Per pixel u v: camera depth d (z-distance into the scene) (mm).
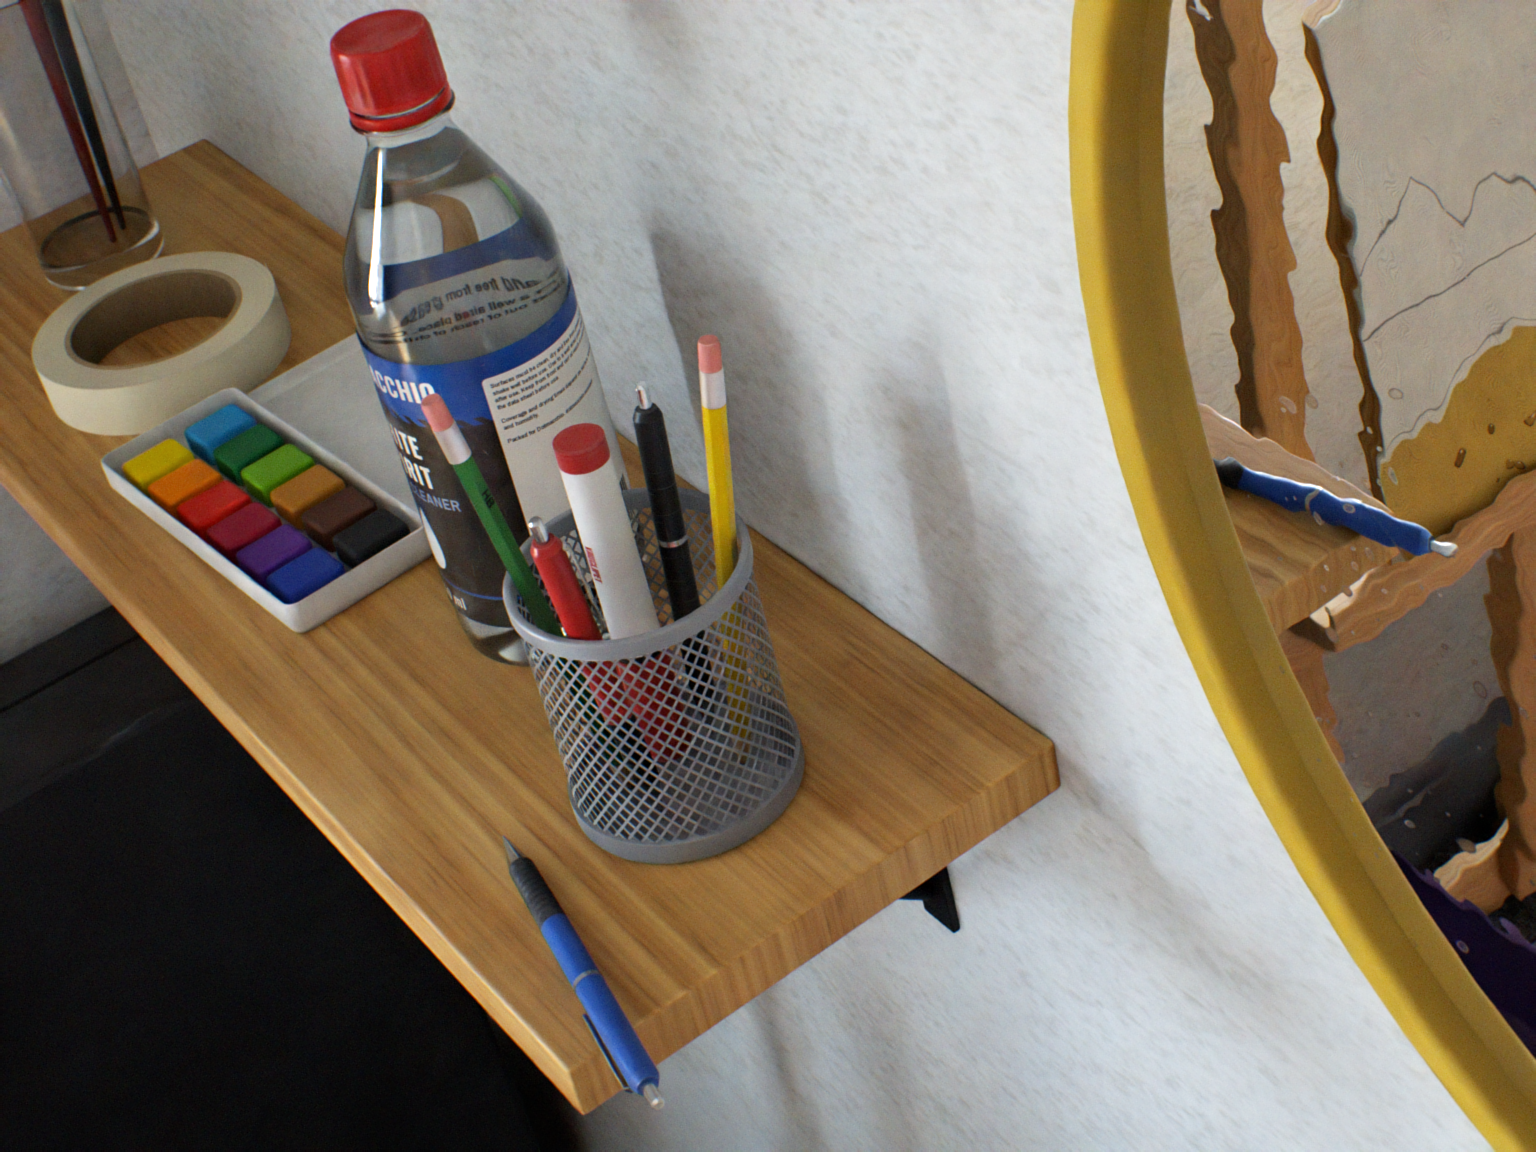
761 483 967
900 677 907
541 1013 806
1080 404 743
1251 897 807
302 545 1012
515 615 812
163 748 1432
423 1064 1650
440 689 945
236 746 1462
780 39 784
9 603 1506
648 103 884
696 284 926
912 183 760
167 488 1060
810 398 894
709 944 818
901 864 843
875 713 894
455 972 850
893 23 724
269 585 996
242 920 1514
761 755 882
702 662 873
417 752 919
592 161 948
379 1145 1655
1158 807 829
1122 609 783
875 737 884
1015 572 830
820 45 765
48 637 1531
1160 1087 938
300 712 948
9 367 1192
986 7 681
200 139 1365
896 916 1077
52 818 1405
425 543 1007
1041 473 783
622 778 874
